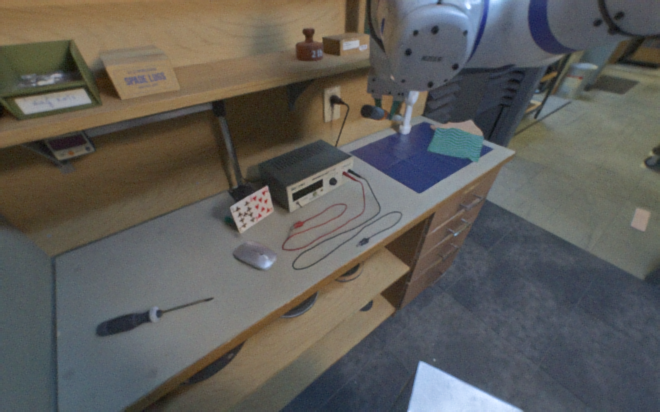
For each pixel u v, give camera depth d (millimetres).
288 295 572
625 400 1130
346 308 968
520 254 1719
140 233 708
